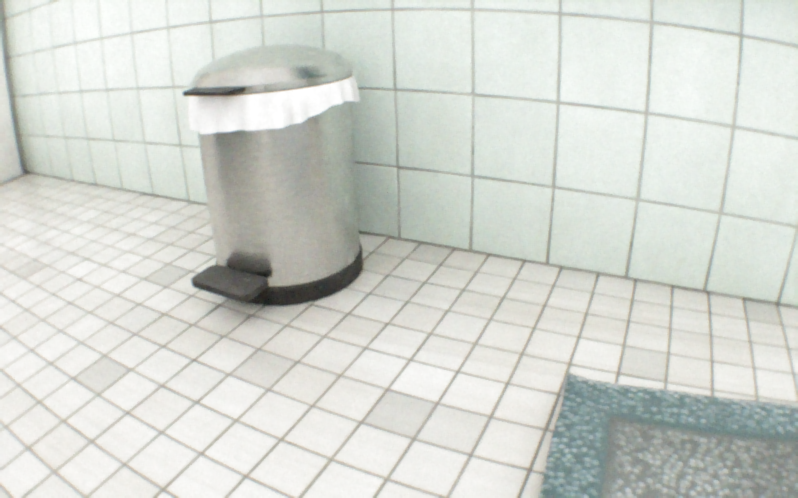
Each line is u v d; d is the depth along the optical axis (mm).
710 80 560
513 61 660
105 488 387
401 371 550
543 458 429
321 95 589
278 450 447
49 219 964
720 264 634
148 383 524
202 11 834
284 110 572
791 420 398
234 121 572
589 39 608
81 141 1120
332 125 621
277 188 610
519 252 758
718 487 358
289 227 631
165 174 1019
